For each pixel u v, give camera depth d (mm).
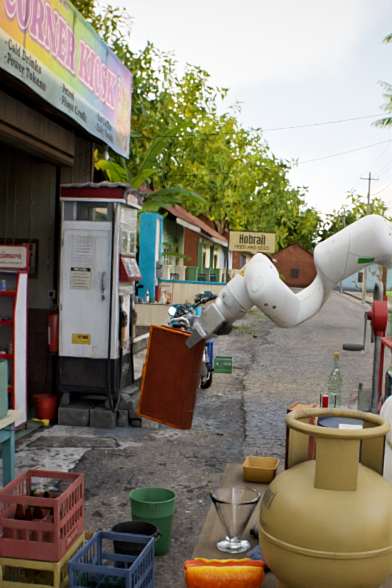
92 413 6877
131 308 7394
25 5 4367
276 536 1135
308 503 1114
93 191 6643
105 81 6386
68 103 5416
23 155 7380
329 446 1117
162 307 13808
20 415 3357
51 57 4909
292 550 1109
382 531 1113
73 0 10384
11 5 4134
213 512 1654
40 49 4687
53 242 7475
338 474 1120
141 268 16811
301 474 1173
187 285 17552
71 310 6798
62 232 6719
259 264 1540
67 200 6670
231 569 1231
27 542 3015
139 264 16802
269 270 1512
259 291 1480
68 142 7145
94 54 5925
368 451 1259
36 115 6195
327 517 1096
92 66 5908
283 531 1122
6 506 3117
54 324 6900
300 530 1103
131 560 3448
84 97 5783
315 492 1124
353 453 1118
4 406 3221
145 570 3283
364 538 1096
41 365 7628
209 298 9099
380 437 1225
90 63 5851
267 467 2010
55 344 6926
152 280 16836
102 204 6968
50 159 6824
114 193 6640
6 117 5538
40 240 7477
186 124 18157
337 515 1096
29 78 4571
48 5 4760
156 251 17152
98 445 6212
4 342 6564
